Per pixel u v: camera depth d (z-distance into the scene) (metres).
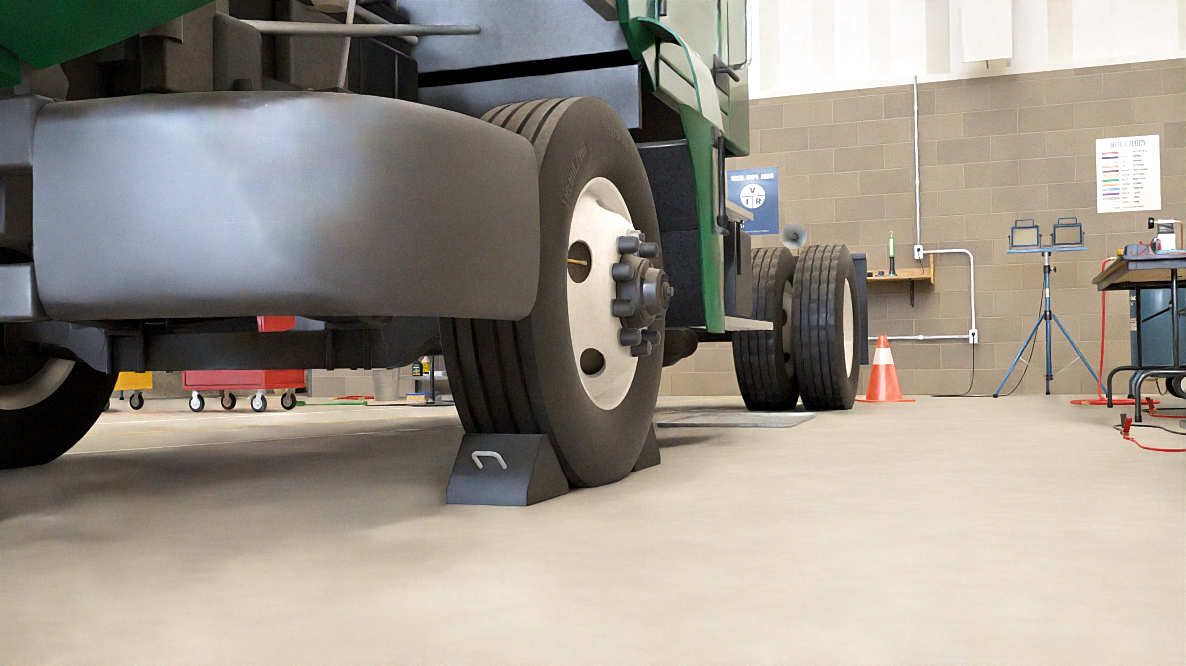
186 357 3.343
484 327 2.500
